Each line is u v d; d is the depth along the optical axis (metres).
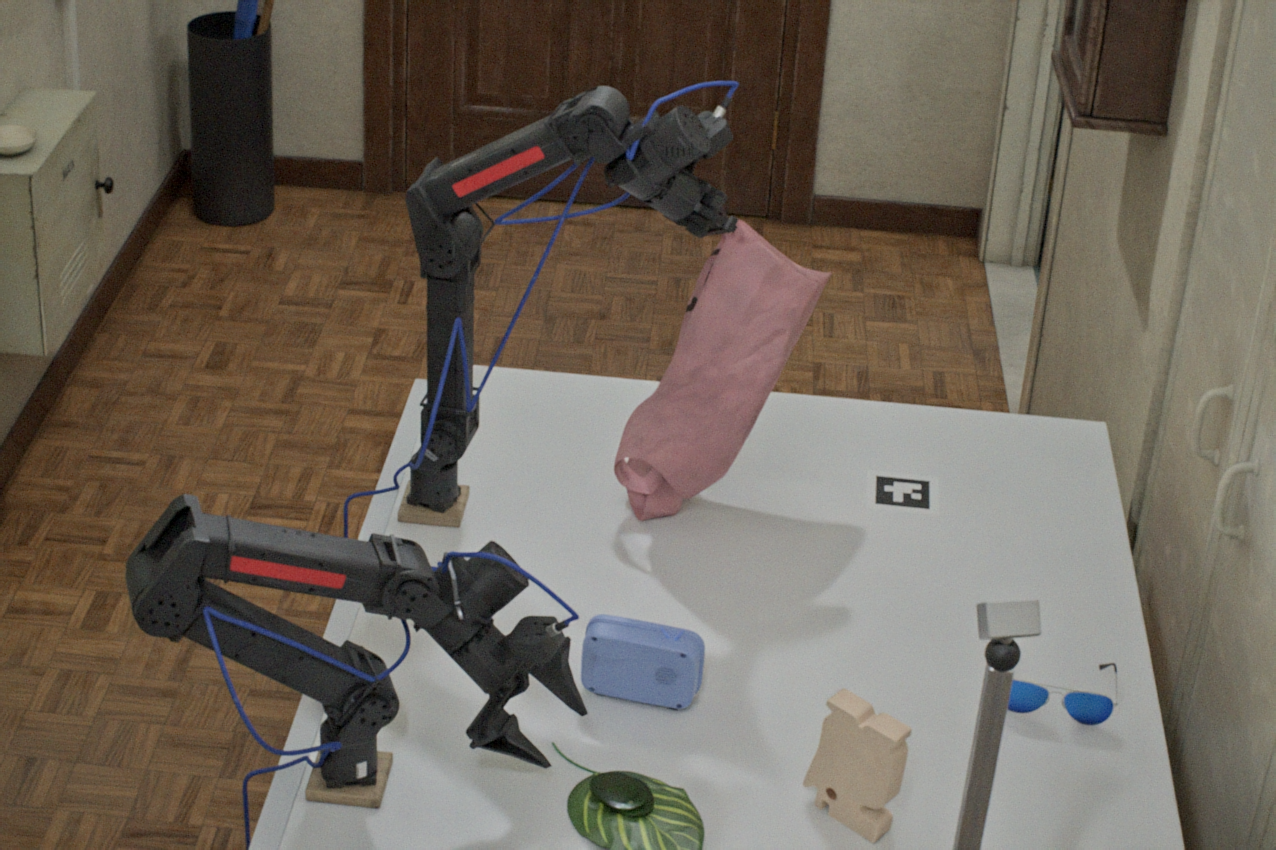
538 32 5.220
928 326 4.970
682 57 5.227
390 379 4.627
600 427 3.025
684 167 2.569
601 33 5.210
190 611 2.122
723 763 2.405
